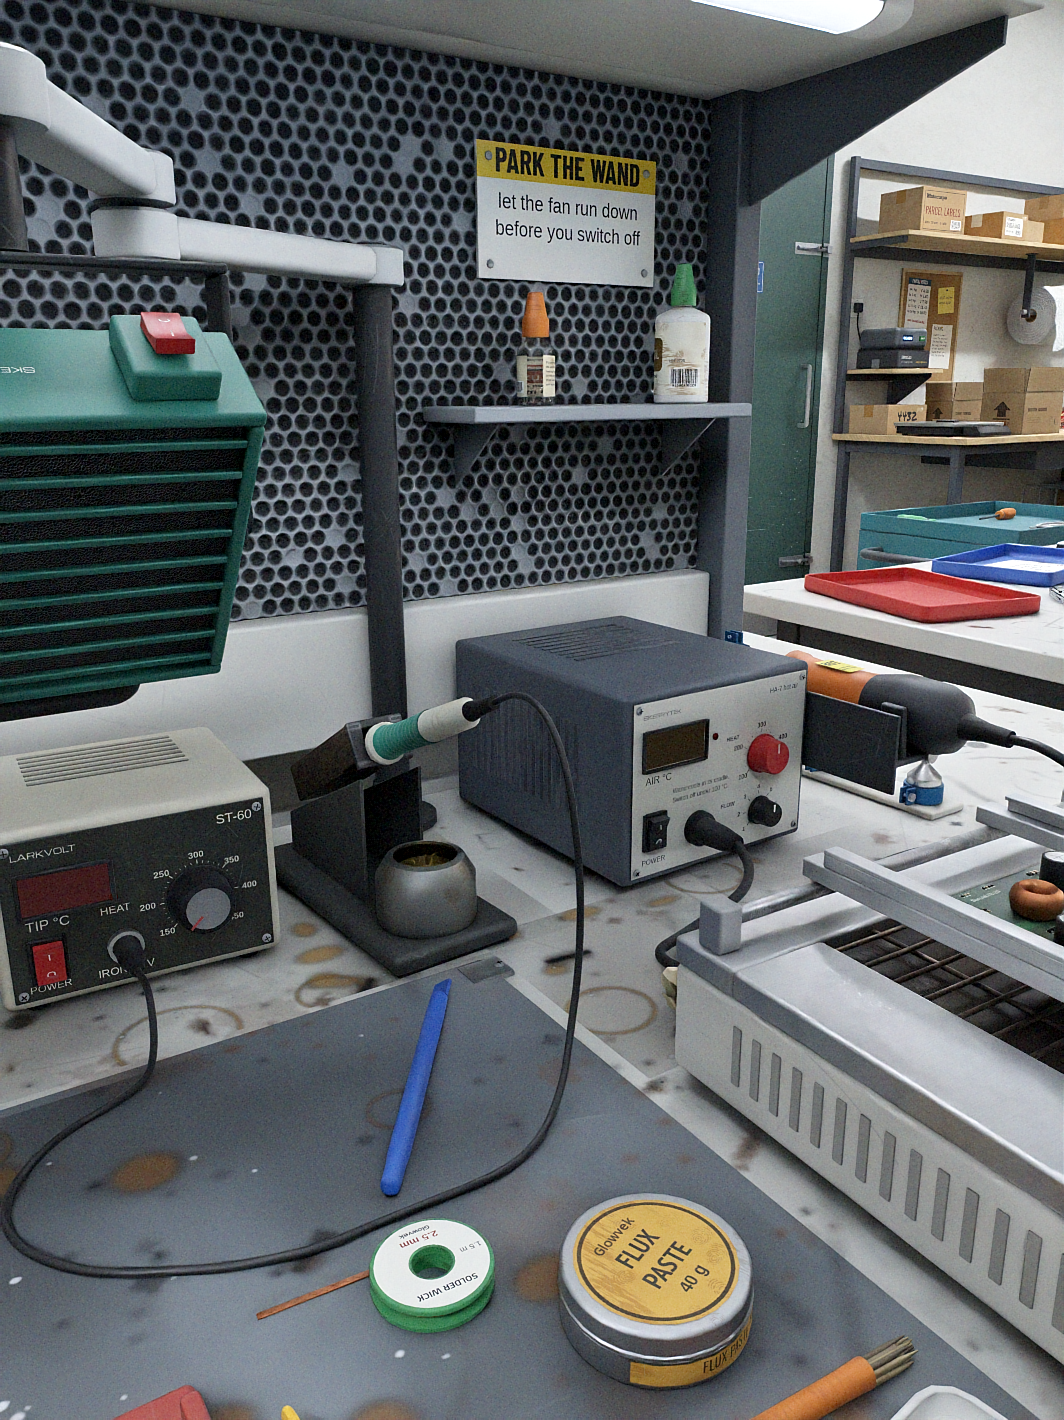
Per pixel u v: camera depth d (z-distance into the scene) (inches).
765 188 31.69
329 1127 17.85
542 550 32.62
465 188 28.80
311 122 26.35
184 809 21.58
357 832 24.35
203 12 24.55
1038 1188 12.98
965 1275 14.14
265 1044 20.13
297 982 22.42
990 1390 13.08
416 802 24.99
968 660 49.48
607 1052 19.98
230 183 25.68
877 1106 15.03
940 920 16.68
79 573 16.03
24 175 23.44
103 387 14.58
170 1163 17.03
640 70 29.27
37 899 20.53
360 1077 19.14
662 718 25.25
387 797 26.11
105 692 19.05
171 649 18.39
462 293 29.42
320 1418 12.79
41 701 18.52
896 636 52.65
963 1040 15.41
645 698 24.89
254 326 26.70
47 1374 13.39
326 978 22.54
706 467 34.91
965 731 25.74
